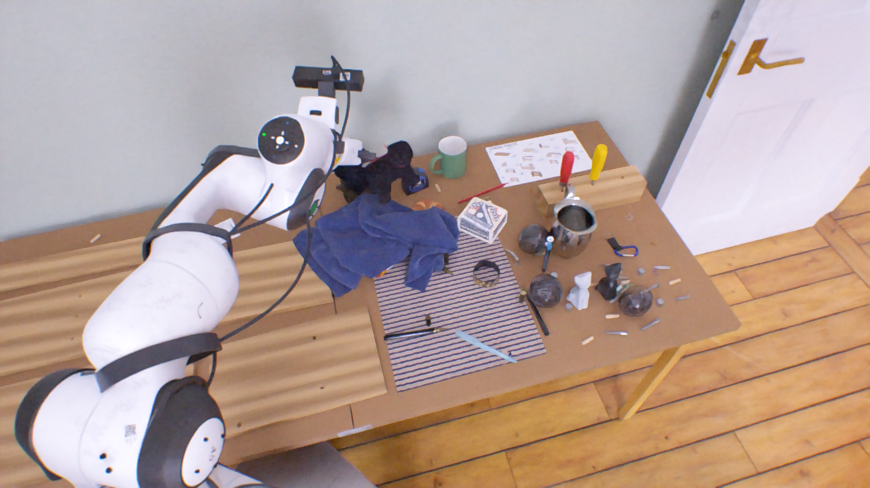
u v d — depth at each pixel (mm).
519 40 1310
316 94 1285
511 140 1522
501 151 1493
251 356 1097
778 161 1728
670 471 1618
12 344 1134
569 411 1751
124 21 1035
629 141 1727
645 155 1808
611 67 1455
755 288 2025
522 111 1502
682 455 1647
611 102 1563
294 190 746
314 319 1169
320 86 881
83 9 997
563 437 1698
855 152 1814
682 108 1664
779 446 1650
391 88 1327
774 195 1934
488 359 1092
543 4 1246
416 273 1203
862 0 1272
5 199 1288
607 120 1621
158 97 1183
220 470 776
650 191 1992
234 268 615
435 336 1130
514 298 1183
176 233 609
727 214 1942
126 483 482
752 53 1296
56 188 1303
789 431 1678
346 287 1214
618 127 1659
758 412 1722
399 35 1216
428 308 1175
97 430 480
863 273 2048
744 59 1312
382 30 1195
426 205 1328
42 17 988
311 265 1236
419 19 1197
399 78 1309
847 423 1685
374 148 1471
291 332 1130
